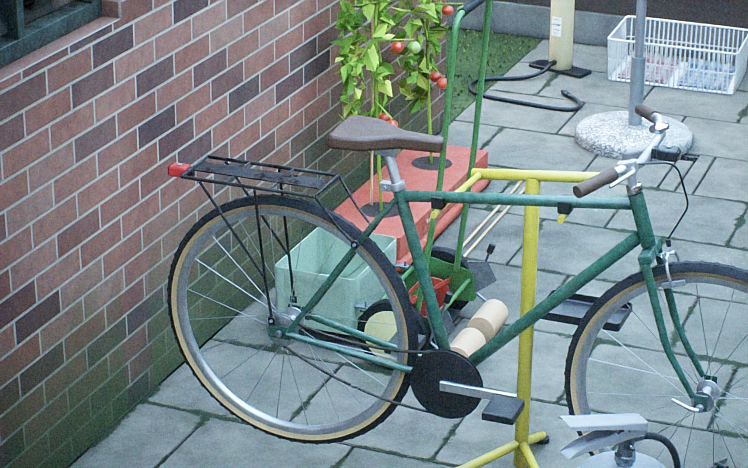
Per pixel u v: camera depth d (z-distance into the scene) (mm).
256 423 4701
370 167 6224
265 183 5807
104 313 4897
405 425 5074
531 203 4181
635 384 5327
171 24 5021
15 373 4486
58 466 4763
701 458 4917
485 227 6442
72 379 4775
